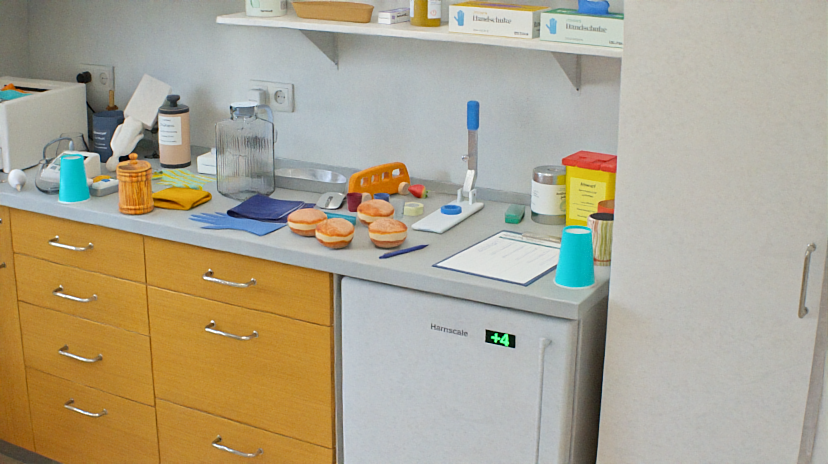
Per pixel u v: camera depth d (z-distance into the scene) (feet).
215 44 11.268
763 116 7.199
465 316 8.373
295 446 9.438
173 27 11.465
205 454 9.958
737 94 7.245
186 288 9.570
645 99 7.549
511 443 8.455
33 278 10.473
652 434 8.119
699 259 7.642
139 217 9.583
